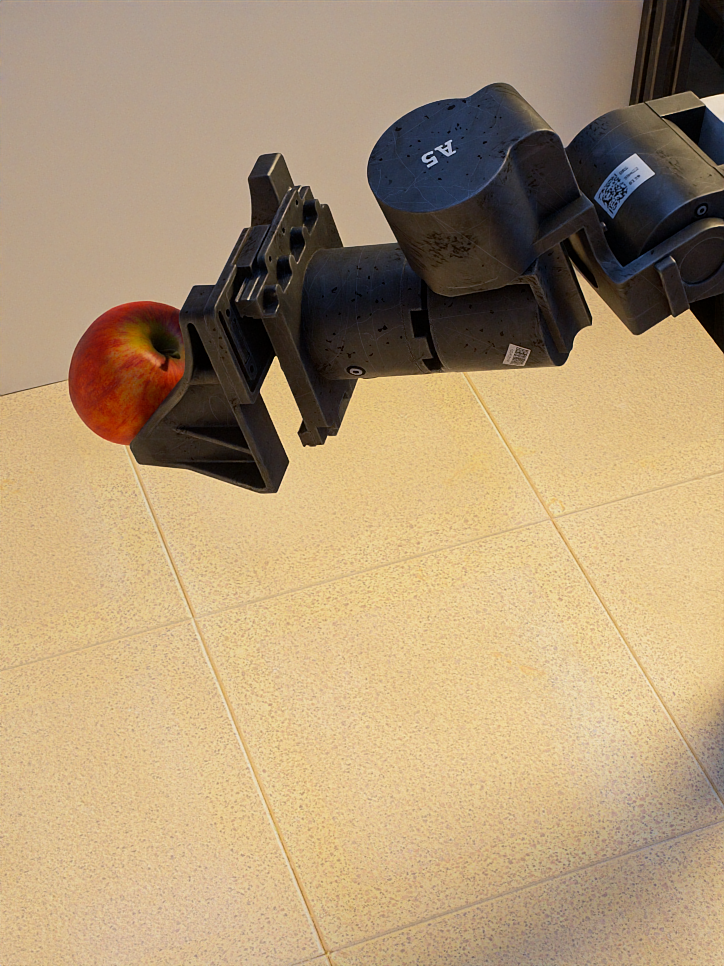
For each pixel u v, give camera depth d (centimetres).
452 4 118.2
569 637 113.0
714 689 110.2
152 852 101.5
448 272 66.7
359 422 126.6
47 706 108.7
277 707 108.9
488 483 122.5
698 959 97.1
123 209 120.3
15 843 101.8
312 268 73.3
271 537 118.8
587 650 112.3
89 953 96.9
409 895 99.7
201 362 72.6
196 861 101.1
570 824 103.2
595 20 123.6
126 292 125.6
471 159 64.4
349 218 128.3
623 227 69.8
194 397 75.2
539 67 124.8
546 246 67.5
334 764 105.9
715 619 114.2
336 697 109.5
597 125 72.0
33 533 118.7
